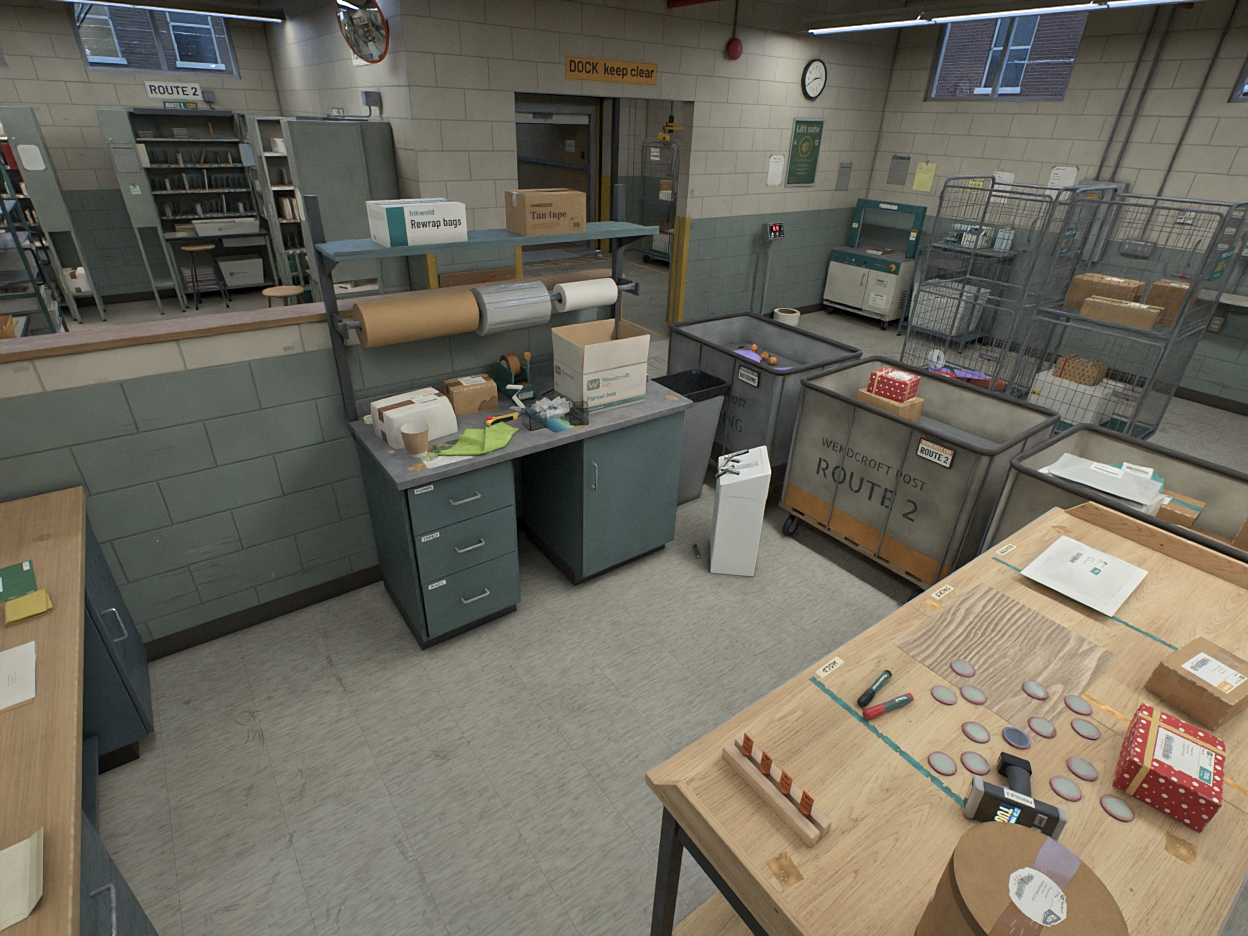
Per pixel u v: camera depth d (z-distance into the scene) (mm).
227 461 2518
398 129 4680
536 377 3171
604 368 2742
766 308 7379
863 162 7333
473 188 4863
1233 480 2494
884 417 2897
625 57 5147
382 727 2412
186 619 2677
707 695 2593
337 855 1994
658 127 10154
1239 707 1476
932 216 7048
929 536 2884
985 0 4584
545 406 2841
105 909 1285
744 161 6303
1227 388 5425
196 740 2338
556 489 3051
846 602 3124
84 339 2129
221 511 2582
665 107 9916
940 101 6735
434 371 2876
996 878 928
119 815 2084
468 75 4521
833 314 7846
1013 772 1311
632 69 5219
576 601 3070
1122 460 2782
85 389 2160
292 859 1979
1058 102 5861
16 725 1380
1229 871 1185
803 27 5729
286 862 1971
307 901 1876
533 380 3150
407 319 2429
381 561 3003
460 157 4715
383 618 2927
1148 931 1091
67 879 1111
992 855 958
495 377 3034
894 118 7106
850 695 1523
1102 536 2157
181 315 6978
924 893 1134
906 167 7138
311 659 2697
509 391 2895
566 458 2881
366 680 2607
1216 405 5509
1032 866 945
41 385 2088
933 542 2878
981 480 2658
